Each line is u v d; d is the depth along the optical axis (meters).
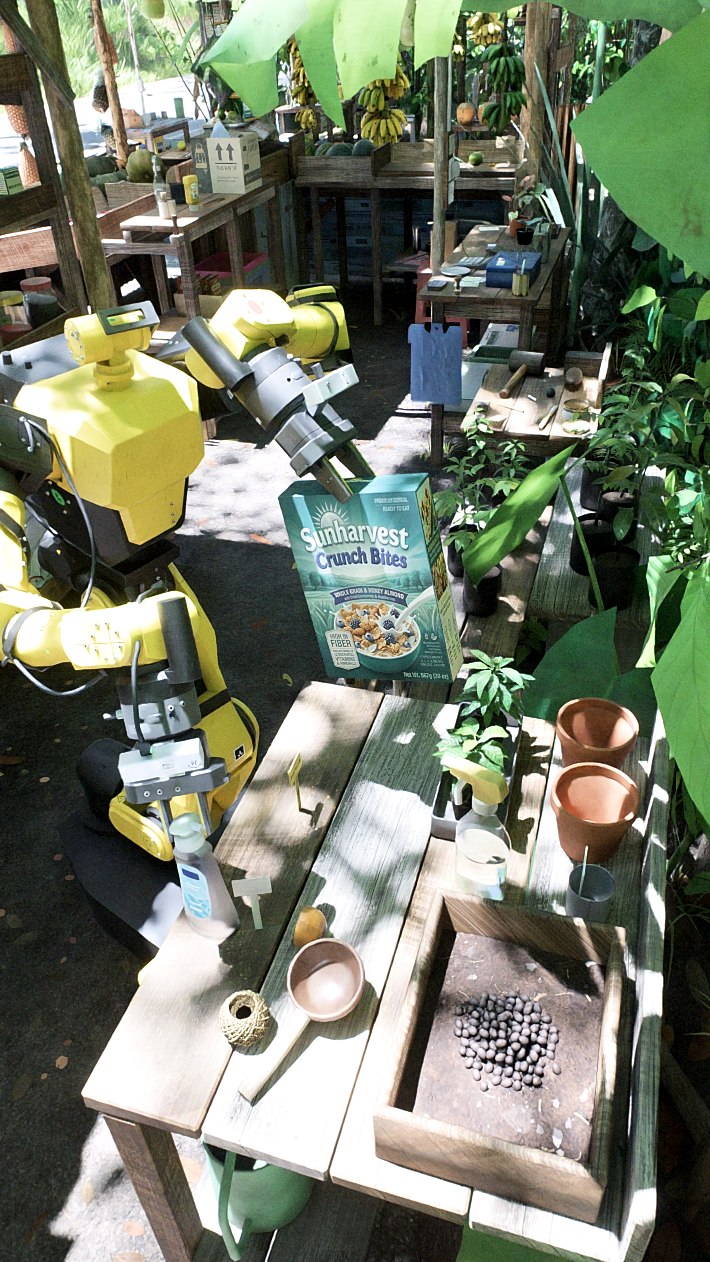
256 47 0.628
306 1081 1.051
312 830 1.363
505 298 3.585
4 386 1.409
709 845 2.085
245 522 3.762
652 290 3.033
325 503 1.169
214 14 10.021
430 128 11.157
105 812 2.131
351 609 1.251
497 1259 1.063
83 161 2.678
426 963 1.067
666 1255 1.557
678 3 0.944
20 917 2.185
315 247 5.983
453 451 4.251
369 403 4.774
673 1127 1.729
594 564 2.086
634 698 1.554
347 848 1.332
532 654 2.824
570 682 1.642
